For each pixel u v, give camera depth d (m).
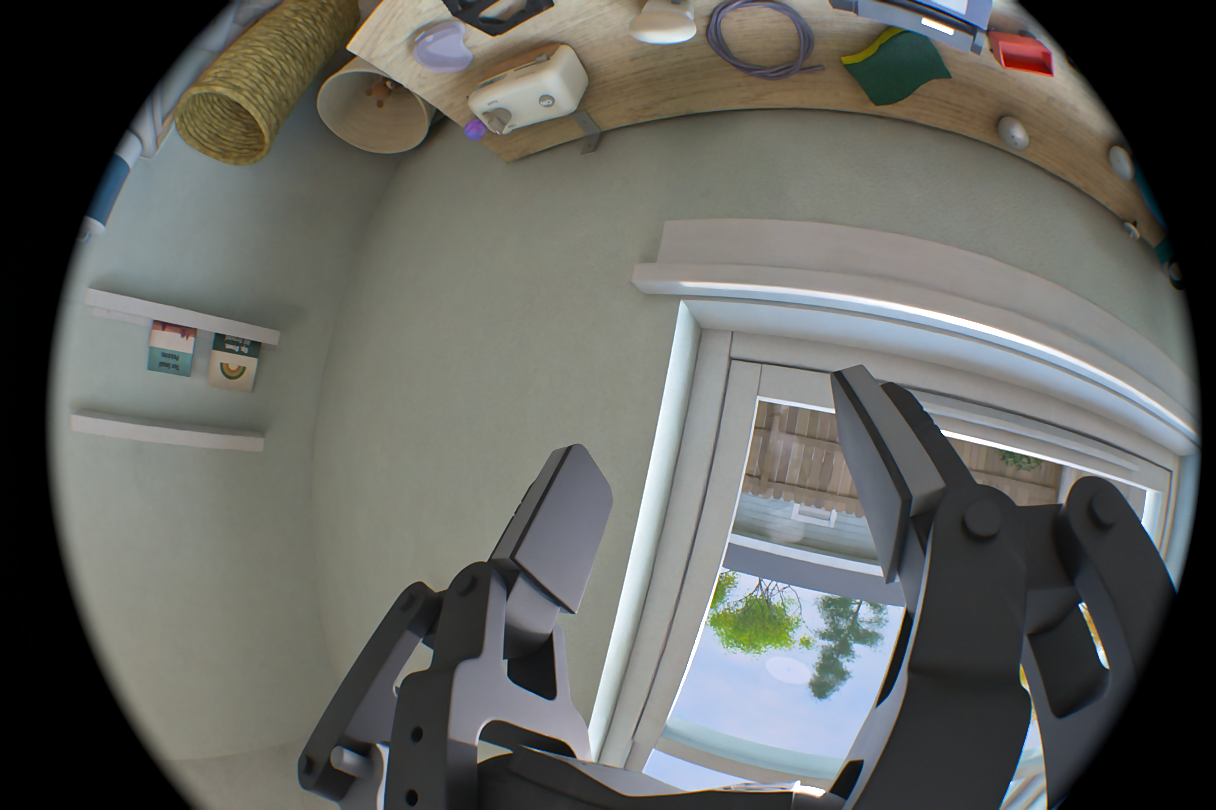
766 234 0.280
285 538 0.765
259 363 0.645
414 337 0.553
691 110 0.315
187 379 0.413
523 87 0.237
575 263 0.394
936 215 0.207
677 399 0.368
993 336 0.174
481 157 0.554
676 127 0.349
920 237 0.219
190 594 0.370
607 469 0.348
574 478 0.081
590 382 0.366
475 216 0.516
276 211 0.545
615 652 0.350
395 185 0.809
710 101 0.292
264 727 0.455
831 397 0.336
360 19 0.268
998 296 0.171
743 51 0.202
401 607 0.054
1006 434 0.228
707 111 0.311
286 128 0.425
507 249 0.457
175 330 0.330
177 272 0.296
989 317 0.164
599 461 0.353
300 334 0.760
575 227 0.401
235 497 0.594
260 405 0.669
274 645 0.647
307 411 0.831
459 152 0.614
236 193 0.387
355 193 0.772
